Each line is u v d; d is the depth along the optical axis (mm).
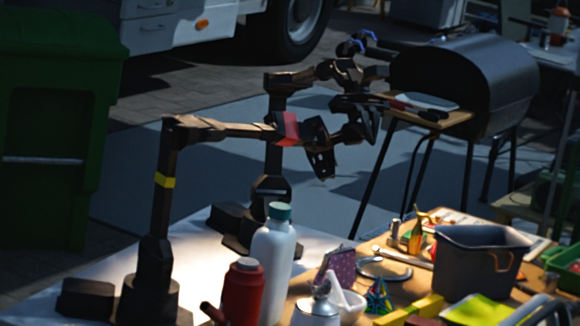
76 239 5044
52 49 4691
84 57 4748
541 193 4697
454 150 7332
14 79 4689
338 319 2690
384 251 3261
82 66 4768
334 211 6021
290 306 2881
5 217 4946
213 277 3386
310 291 2979
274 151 3599
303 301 2704
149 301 3013
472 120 4709
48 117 4891
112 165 6111
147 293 3009
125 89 7408
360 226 5885
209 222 3733
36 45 4666
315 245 3728
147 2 5694
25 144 4889
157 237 3020
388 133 4882
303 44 8693
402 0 10509
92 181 4917
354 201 6200
